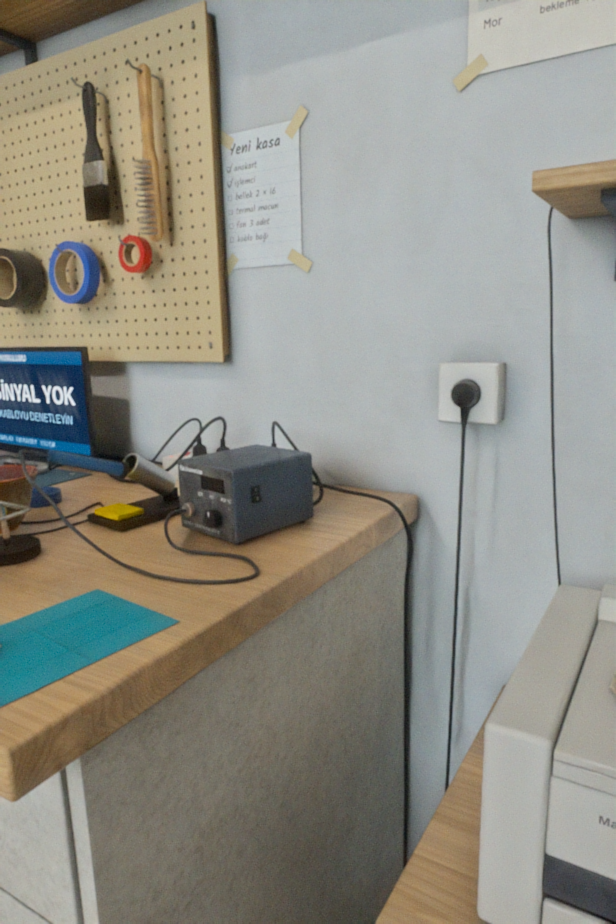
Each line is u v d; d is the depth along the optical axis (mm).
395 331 961
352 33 907
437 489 975
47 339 1326
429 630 1030
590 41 759
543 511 898
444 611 1009
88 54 1121
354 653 856
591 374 832
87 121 1093
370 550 846
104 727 468
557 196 660
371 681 914
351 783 886
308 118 967
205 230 1064
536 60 792
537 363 864
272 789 703
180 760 562
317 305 1021
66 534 828
